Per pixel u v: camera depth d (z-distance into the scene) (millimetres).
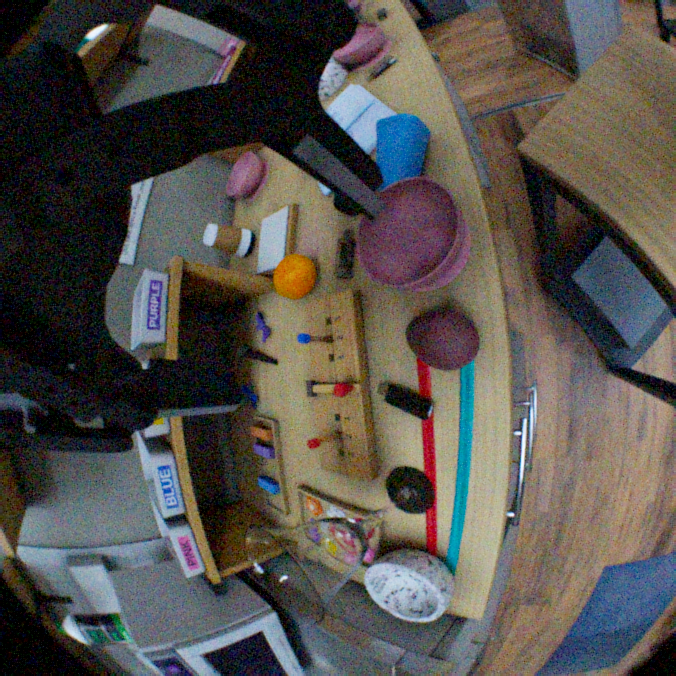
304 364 427
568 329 790
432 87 316
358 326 349
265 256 487
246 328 551
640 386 387
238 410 558
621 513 521
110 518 287
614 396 653
